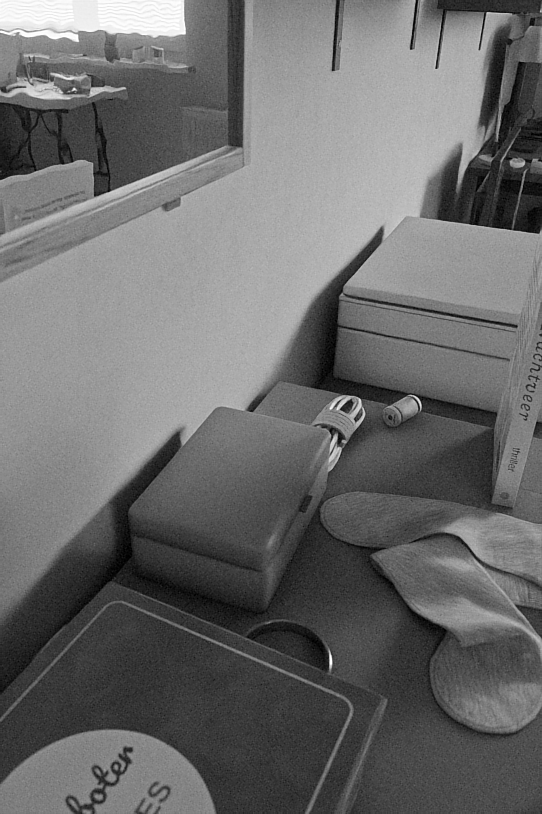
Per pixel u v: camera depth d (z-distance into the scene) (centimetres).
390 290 99.9
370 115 106.4
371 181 116.0
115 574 61.7
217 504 55.9
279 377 93.1
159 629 43.8
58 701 39.2
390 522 65.0
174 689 40.1
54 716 38.4
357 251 117.6
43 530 49.9
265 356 86.0
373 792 43.4
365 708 39.4
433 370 101.9
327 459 66.3
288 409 82.3
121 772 35.8
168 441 65.8
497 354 97.0
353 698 40.0
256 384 85.2
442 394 103.1
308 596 57.1
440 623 53.1
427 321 98.7
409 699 49.1
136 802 34.5
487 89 236.1
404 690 49.7
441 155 177.0
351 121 97.9
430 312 98.1
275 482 58.6
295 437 64.6
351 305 102.0
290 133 77.4
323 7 78.2
